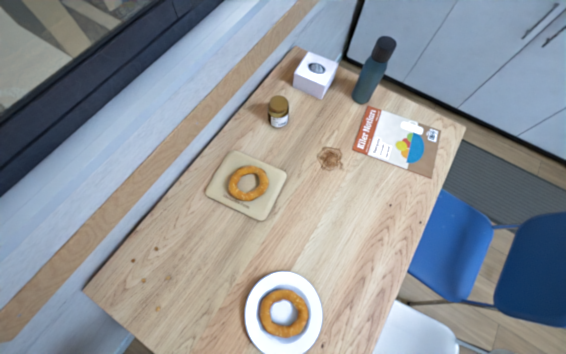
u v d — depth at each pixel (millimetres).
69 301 696
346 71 996
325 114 915
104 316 910
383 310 677
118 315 656
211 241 734
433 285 963
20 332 599
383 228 762
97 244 656
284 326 633
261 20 783
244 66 819
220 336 644
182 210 766
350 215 774
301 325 631
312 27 1172
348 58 1981
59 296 650
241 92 914
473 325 1323
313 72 908
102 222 629
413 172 836
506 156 1716
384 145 867
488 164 1682
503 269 874
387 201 795
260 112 910
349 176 824
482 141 1757
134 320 653
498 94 1516
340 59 1986
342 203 788
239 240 737
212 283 691
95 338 938
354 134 886
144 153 644
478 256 1009
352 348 642
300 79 906
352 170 832
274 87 956
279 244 735
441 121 917
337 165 838
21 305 547
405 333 905
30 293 551
